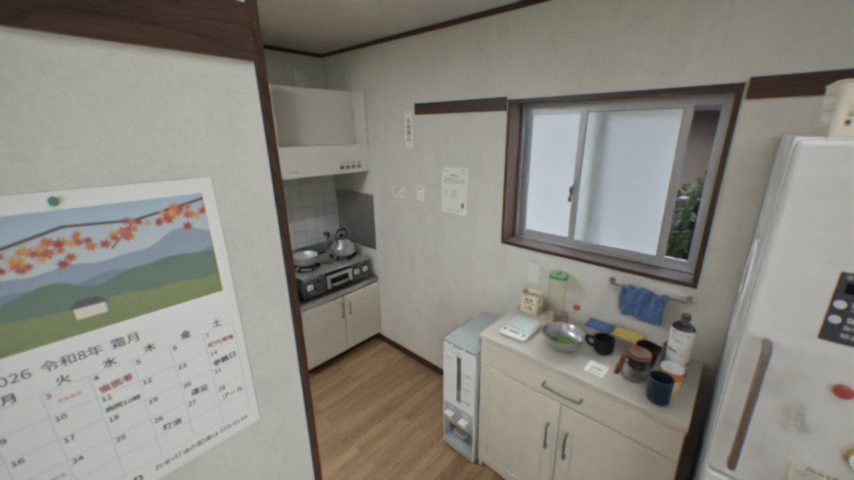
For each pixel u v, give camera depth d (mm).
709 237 1385
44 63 358
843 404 727
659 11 1333
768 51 1170
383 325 3077
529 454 1678
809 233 702
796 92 1142
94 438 441
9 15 330
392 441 2121
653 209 1593
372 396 2477
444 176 2219
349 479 1895
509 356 1624
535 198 1992
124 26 386
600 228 1767
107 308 426
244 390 574
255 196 532
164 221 451
